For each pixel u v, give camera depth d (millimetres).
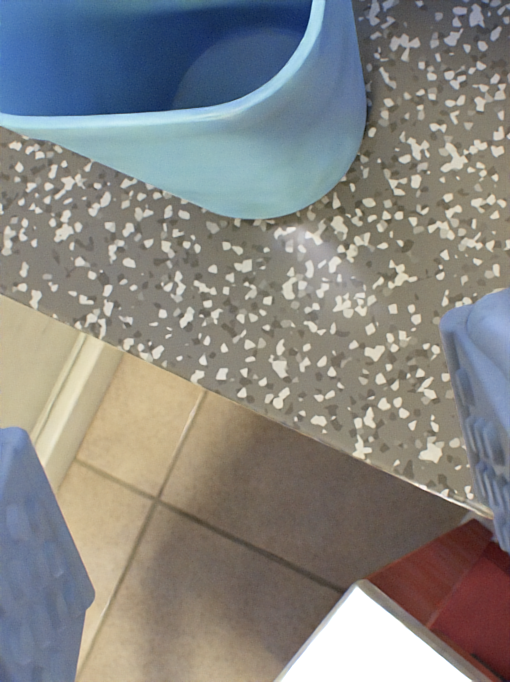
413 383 260
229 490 1189
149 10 253
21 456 90
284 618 1161
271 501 1177
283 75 169
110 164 211
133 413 1222
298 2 258
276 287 270
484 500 94
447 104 265
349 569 1152
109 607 1205
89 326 279
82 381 1153
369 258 265
